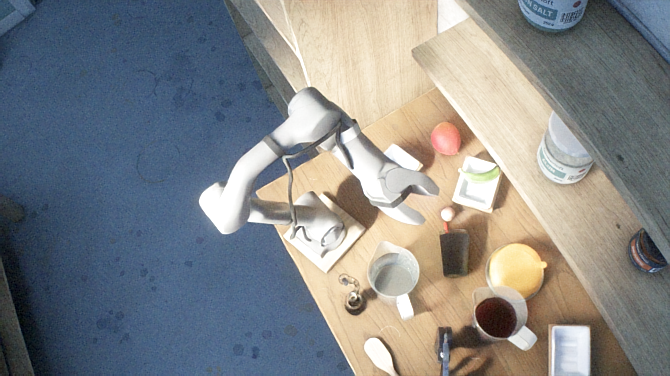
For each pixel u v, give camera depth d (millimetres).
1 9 3291
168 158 2681
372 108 1460
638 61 603
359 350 1249
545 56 649
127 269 2555
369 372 1225
